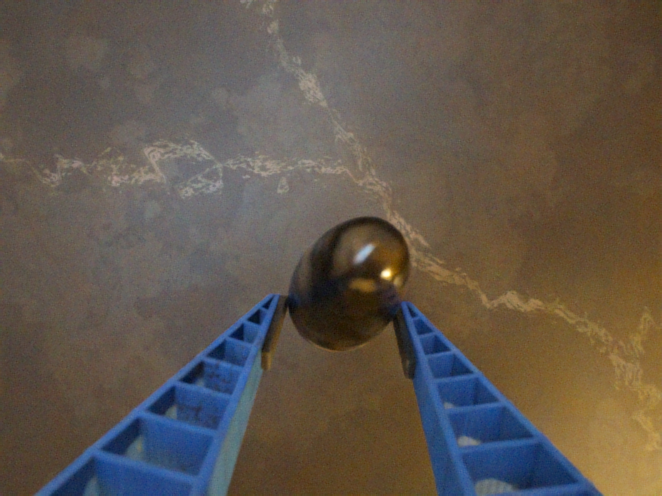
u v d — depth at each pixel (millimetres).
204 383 93
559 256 252
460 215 252
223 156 252
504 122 251
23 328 256
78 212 254
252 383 91
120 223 254
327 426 255
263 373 255
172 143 252
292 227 253
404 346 105
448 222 252
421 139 251
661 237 251
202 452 71
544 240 252
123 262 254
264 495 257
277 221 253
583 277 252
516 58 250
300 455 256
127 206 253
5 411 257
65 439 257
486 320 253
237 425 78
